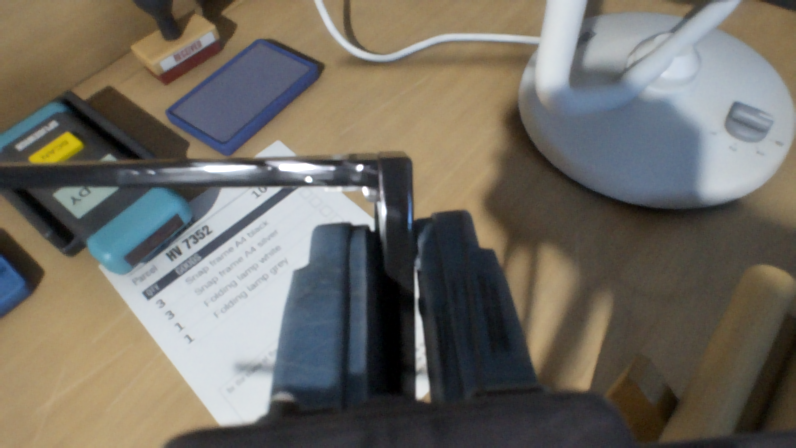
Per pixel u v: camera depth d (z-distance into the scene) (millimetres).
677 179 341
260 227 365
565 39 230
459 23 475
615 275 331
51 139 373
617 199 357
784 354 223
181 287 343
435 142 399
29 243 370
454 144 397
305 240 357
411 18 482
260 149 406
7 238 373
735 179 340
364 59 455
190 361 315
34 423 301
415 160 391
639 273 330
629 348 305
